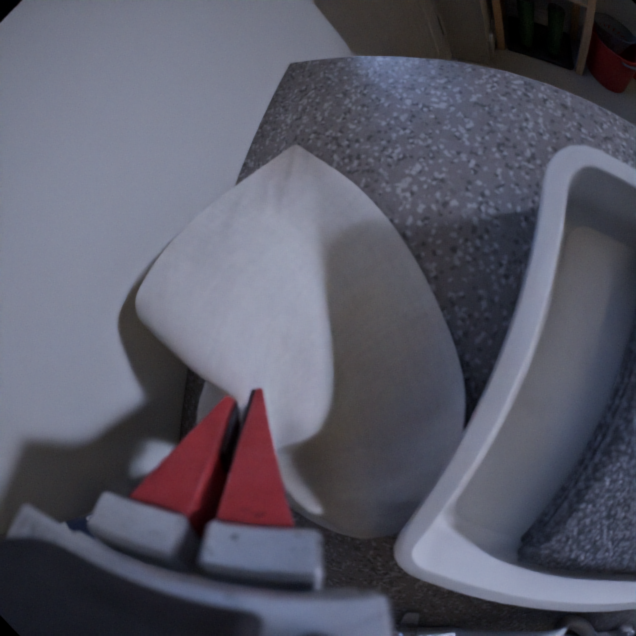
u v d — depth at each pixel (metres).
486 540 0.099
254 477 0.060
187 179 0.141
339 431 0.140
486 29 0.582
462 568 0.085
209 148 0.143
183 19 0.077
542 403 0.094
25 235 0.073
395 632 0.104
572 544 0.065
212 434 0.074
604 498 0.061
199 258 0.111
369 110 0.128
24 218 0.070
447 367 0.114
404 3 0.416
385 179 0.127
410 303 0.123
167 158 0.124
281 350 0.115
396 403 0.126
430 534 0.103
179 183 0.138
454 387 0.111
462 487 0.109
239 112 0.146
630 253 0.071
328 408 0.125
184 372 0.197
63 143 0.071
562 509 0.072
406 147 0.121
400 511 0.108
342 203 0.135
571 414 0.087
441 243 0.117
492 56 0.732
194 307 0.099
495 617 0.090
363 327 0.133
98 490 0.143
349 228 0.135
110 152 0.095
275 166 0.140
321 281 0.136
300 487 0.133
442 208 0.115
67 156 0.076
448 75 0.105
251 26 0.110
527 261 0.099
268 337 0.109
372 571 0.133
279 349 0.115
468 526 0.106
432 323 0.118
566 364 0.089
